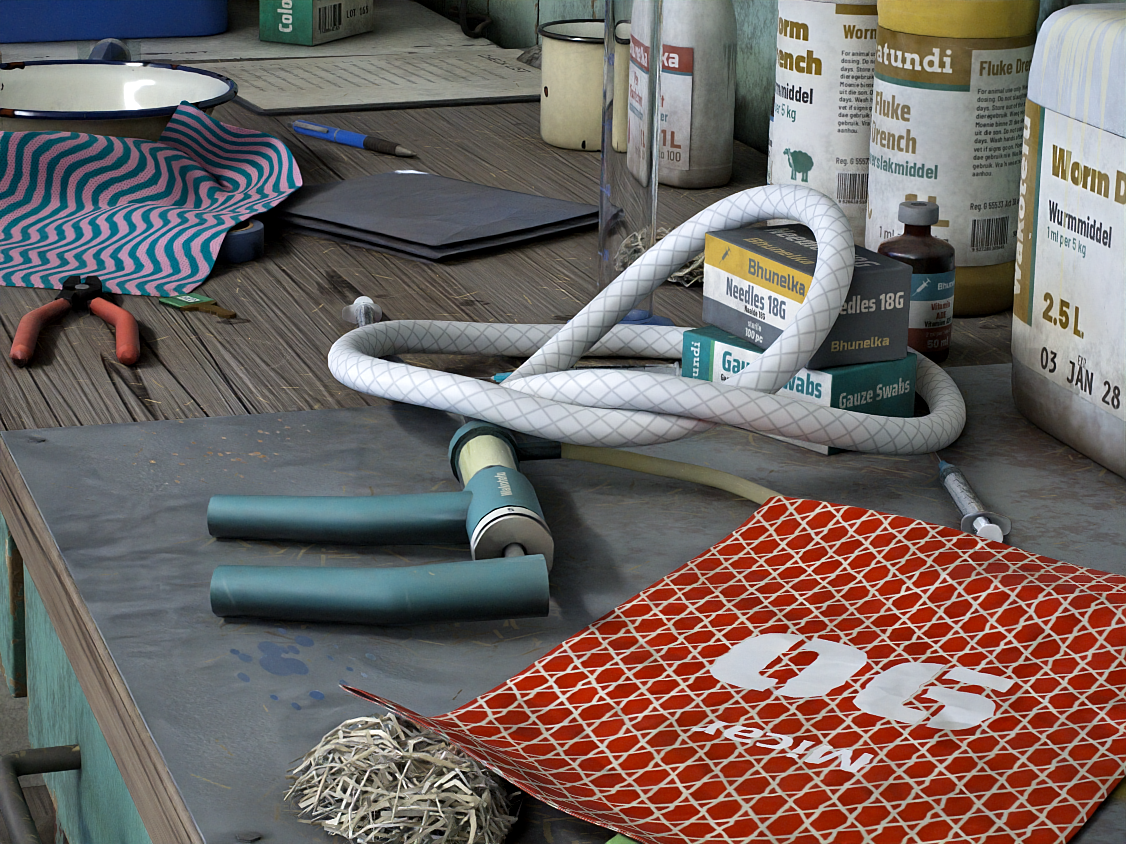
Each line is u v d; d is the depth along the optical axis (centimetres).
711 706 102.4
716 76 189.4
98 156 177.1
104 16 251.3
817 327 127.1
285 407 139.1
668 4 189.0
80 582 113.9
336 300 159.8
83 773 122.3
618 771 96.7
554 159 200.1
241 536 118.6
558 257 171.2
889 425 126.9
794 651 107.8
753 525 121.3
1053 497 127.7
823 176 169.6
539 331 147.9
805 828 92.7
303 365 146.5
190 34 254.7
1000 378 146.8
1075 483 129.8
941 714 102.2
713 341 137.2
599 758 97.7
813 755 98.3
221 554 117.6
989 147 156.8
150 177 178.7
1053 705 103.3
